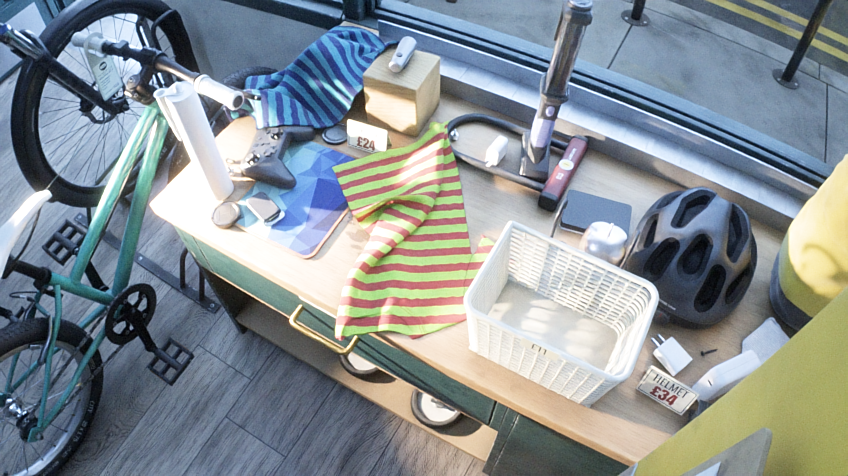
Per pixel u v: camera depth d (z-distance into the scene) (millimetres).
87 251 1070
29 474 1119
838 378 168
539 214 969
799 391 197
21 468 1217
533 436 894
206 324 1466
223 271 1107
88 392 1234
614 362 767
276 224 960
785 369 221
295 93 1097
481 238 941
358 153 1055
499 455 1076
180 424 1308
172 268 1568
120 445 1271
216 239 949
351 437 1297
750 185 1001
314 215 970
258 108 1043
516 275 874
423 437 1296
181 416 1320
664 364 799
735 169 1021
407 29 1209
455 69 1188
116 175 1069
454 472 1247
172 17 1533
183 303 1503
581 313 856
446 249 928
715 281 789
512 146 1061
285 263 919
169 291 1525
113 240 1622
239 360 1408
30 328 985
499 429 953
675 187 1003
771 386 229
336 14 1327
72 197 1473
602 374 653
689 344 825
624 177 1016
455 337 842
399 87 988
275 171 979
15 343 949
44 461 1163
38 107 1245
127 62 2144
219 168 945
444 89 1145
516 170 1027
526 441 930
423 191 967
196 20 1618
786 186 982
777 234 940
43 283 982
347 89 1037
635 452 735
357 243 940
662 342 821
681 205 847
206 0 1518
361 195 991
